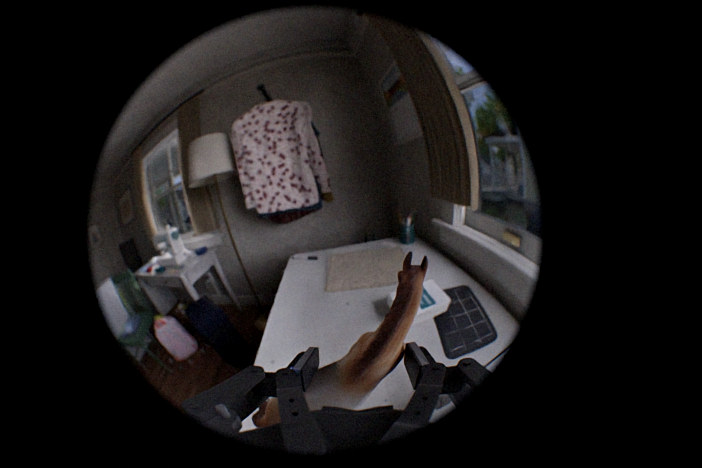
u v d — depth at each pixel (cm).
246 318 129.3
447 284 36.8
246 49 55.0
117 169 91.8
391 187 106.3
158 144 90.1
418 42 14.8
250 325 120.2
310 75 79.9
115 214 117.3
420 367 5.0
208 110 87.1
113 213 112.0
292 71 78.2
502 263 20.6
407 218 65.8
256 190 78.1
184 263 94.6
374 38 37.0
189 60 37.4
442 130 32.9
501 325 13.1
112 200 107.5
